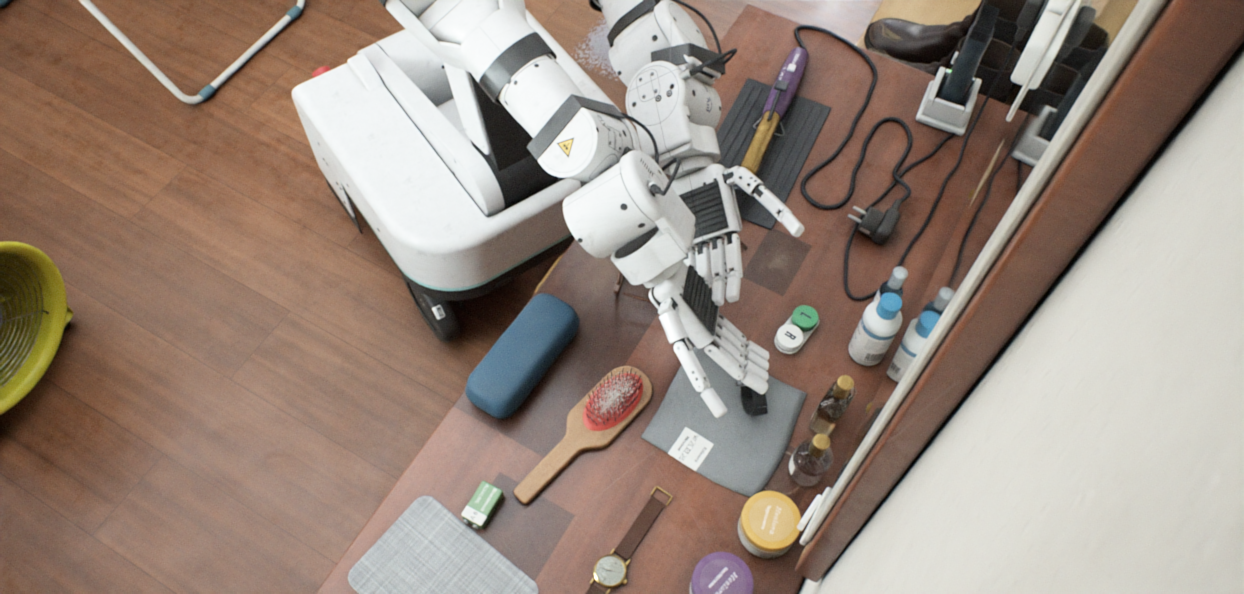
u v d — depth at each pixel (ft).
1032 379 1.109
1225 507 0.471
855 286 3.914
